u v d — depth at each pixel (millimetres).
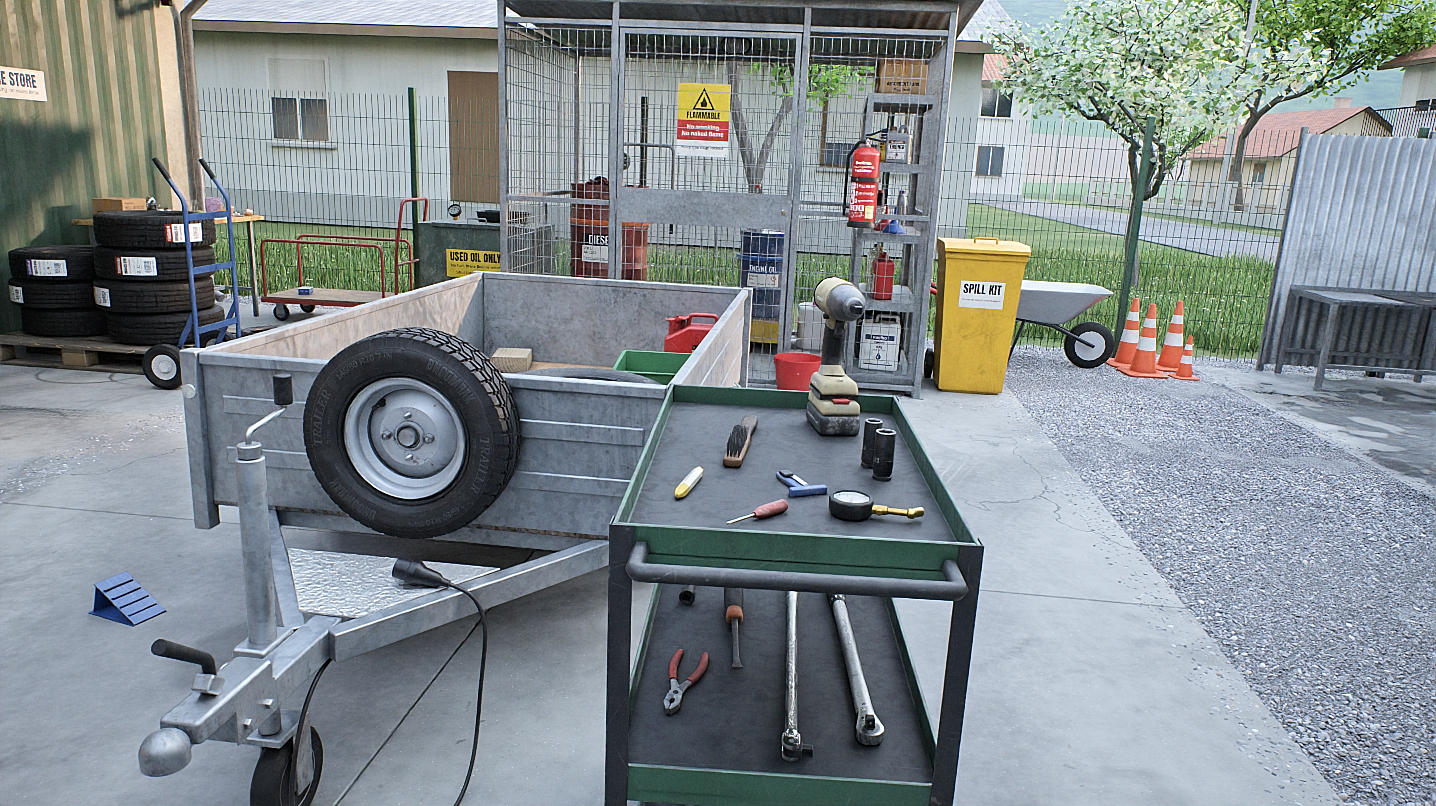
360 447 2182
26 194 5972
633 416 2209
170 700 2276
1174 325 6848
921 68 5225
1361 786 2155
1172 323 6861
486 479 2119
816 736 1393
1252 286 11911
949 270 5657
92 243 6287
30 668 2385
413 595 1947
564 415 2228
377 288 9291
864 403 1904
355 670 2444
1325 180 6660
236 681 1533
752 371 5733
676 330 3877
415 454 2173
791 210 5486
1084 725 2348
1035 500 3973
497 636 2649
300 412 2297
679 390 1914
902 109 6217
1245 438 5107
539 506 2290
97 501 3493
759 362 6506
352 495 2165
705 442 1647
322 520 2380
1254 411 5741
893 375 5652
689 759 1326
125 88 6734
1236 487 4276
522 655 2555
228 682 1529
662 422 1709
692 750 1346
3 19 5719
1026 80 12160
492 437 2096
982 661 2635
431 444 2162
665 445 1619
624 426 2217
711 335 2880
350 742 2148
